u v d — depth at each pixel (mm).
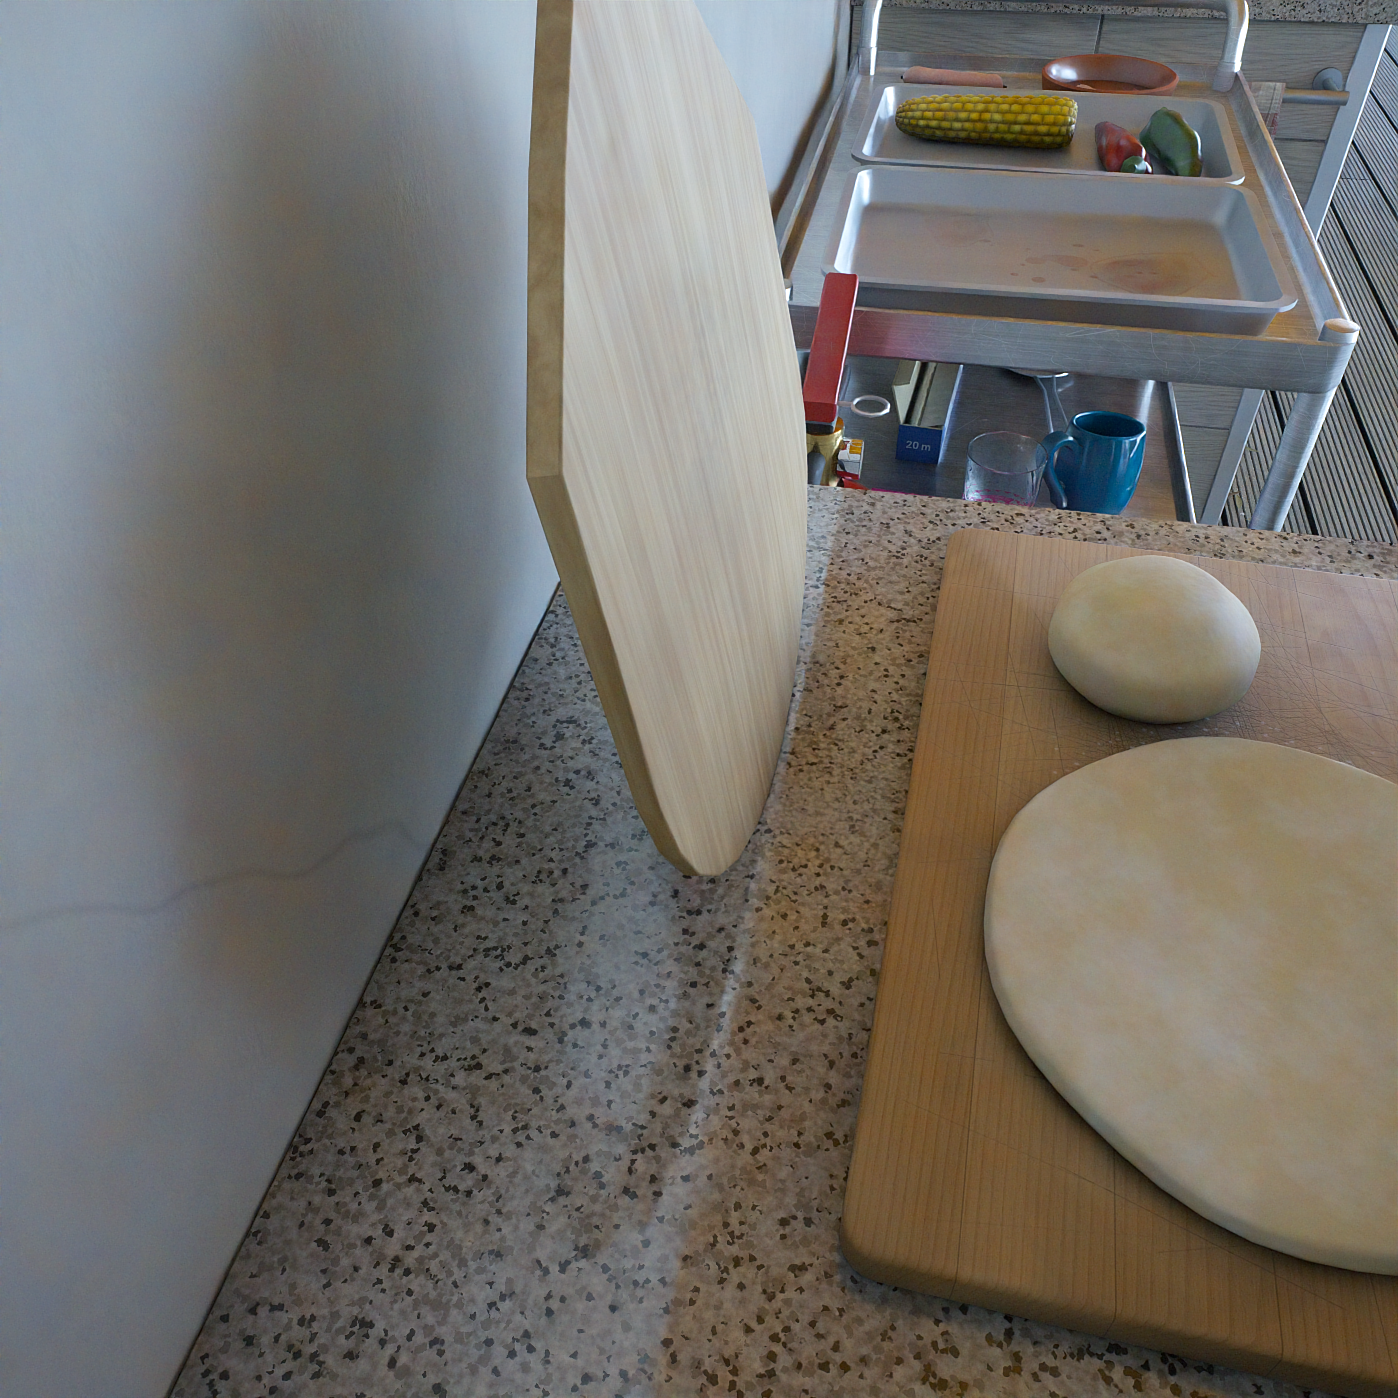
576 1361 320
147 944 282
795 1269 337
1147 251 1019
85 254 232
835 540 598
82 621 245
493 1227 347
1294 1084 349
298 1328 327
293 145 299
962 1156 342
